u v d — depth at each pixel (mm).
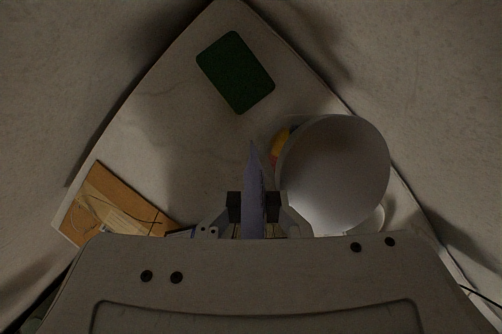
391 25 137
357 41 186
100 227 305
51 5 120
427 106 175
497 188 166
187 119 290
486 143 141
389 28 142
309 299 78
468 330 58
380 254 92
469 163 176
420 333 63
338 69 259
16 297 507
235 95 259
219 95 287
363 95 262
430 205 343
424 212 397
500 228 207
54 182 307
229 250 99
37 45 131
